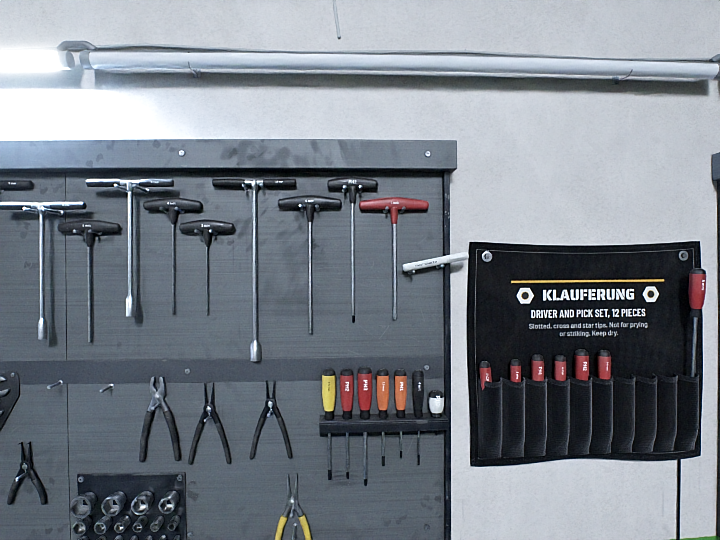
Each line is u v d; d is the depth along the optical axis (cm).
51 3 96.3
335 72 99.2
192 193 95.5
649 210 102.6
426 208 96.3
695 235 103.1
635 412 100.1
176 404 95.3
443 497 98.0
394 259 96.1
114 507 92.6
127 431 94.8
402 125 99.9
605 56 102.1
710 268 103.3
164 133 97.4
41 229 90.4
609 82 102.2
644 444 99.5
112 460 94.7
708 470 103.2
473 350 99.9
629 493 102.3
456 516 100.4
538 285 100.5
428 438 97.9
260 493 96.1
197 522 95.5
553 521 101.4
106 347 94.6
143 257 95.0
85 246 94.5
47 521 94.0
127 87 97.1
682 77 98.3
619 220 102.2
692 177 103.1
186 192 95.5
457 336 100.4
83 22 96.6
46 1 96.2
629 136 102.4
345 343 97.0
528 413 98.3
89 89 96.7
